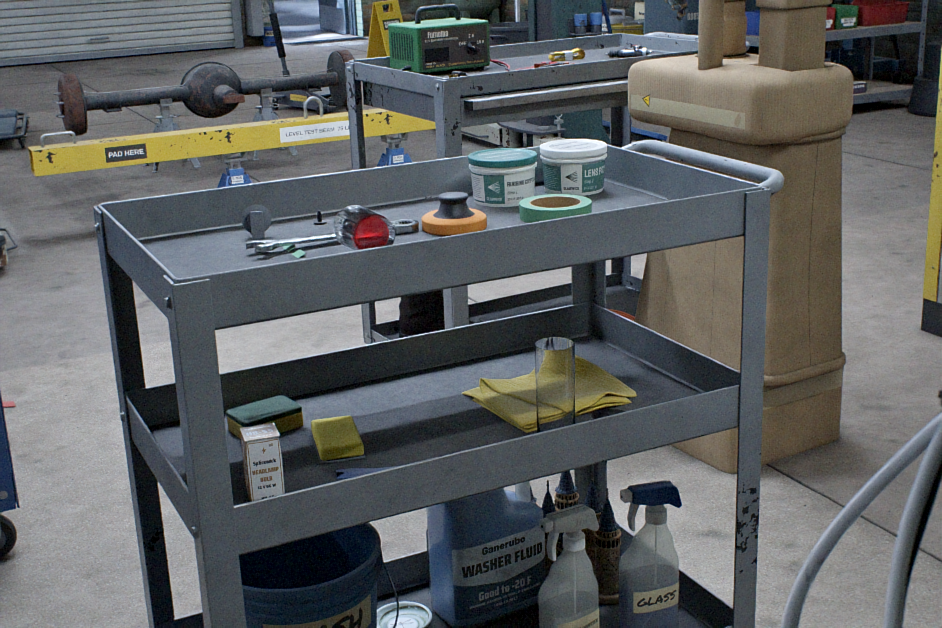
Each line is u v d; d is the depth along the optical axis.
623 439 1.680
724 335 2.783
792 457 2.878
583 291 2.137
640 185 1.943
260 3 12.416
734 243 2.720
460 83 2.756
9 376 3.599
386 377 1.995
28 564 2.530
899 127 6.897
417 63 3.051
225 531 1.443
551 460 1.634
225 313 1.380
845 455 2.877
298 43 12.740
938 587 2.315
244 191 1.817
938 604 2.260
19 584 2.454
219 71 6.539
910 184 5.534
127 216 1.750
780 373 2.726
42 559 2.548
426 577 2.138
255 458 1.557
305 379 1.939
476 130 6.834
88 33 11.956
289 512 1.480
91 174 6.480
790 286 2.692
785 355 2.723
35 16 11.719
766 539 2.514
